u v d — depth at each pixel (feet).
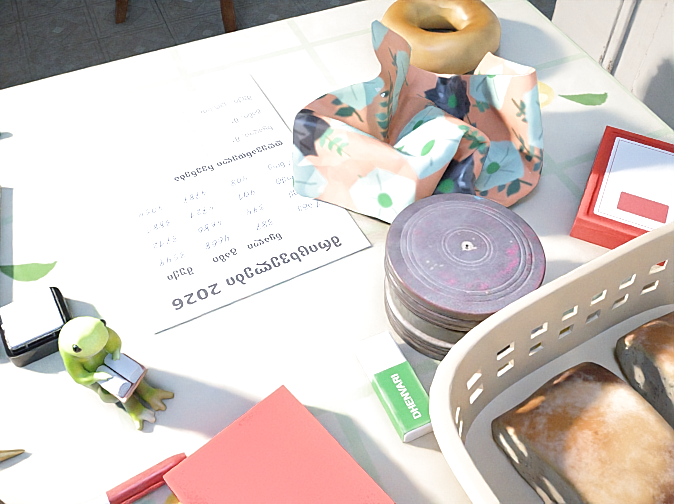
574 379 1.117
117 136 1.668
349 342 1.294
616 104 1.746
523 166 1.503
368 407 1.207
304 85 1.799
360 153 1.392
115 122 1.702
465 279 1.169
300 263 1.411
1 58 6.063
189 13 6.498
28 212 1.512
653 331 1.176
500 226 1.258
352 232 1.464
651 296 1.277
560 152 1.629
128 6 6.591
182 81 1.813
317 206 1.514
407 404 1.167
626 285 1.209
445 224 1.252
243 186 1.555
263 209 1.509
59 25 6.391
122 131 1.679
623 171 1.502
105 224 1.488
